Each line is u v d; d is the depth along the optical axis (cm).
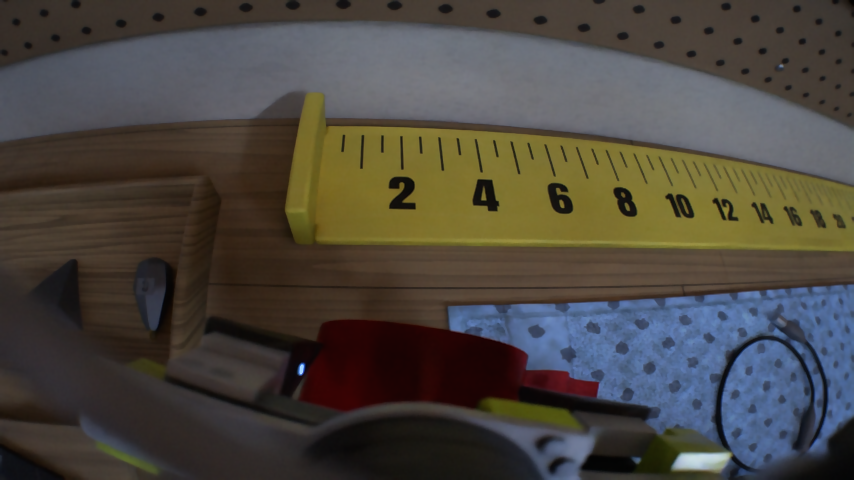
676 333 26.6
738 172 34.5
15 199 22.8
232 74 26.9
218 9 18.7
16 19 14.5
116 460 17.8
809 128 30.9
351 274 26.5
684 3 18.1
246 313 24.6
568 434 8.3
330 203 27.5
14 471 14.8
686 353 25.9
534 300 27.1
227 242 26.6
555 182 30.5
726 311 27.8
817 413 24.1
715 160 34.7
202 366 9.6
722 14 18.2
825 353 27.0
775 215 32.7
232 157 29.7
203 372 9.2
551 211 29.2
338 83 28.9
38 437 17.2
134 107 28.5
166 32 21.8
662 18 19.6
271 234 27.2
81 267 23.7
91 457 17.5
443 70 28.1
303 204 22.8
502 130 33.7
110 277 23.7
